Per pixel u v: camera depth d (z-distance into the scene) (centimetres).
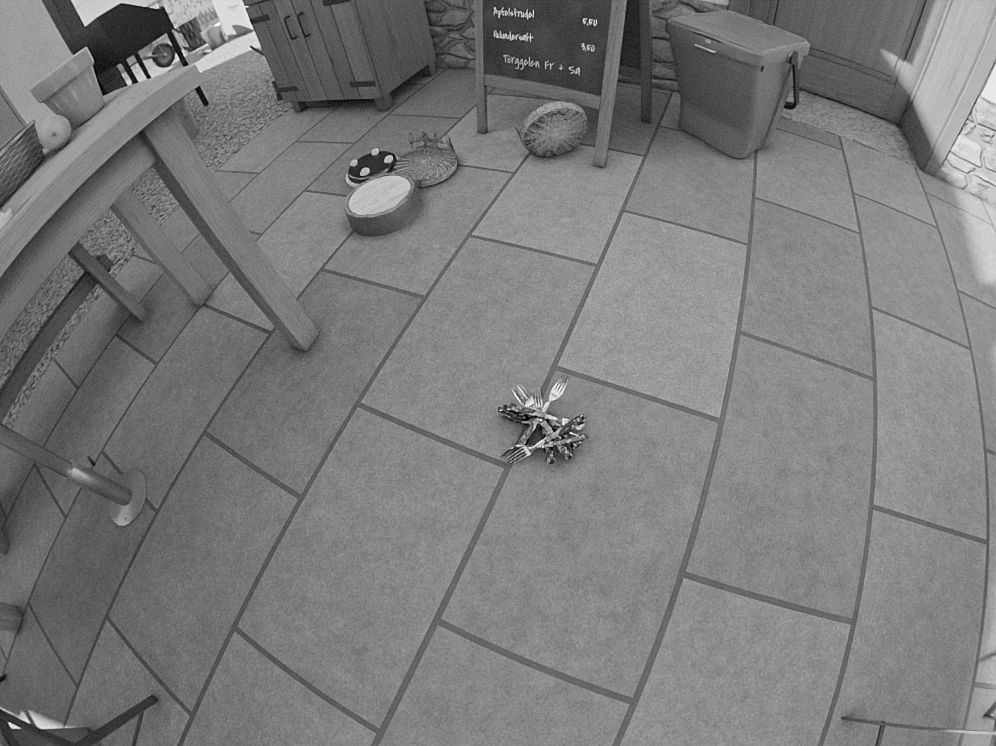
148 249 102.6
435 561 81.1
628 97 168.8
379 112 182.6
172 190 65.1
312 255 131.5
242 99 235.3
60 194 39.5
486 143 155.1
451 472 90.5
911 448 80.2
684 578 74.8
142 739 58.8
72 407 111.4
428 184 142.1
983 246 111.5
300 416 100.9
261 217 148.3
